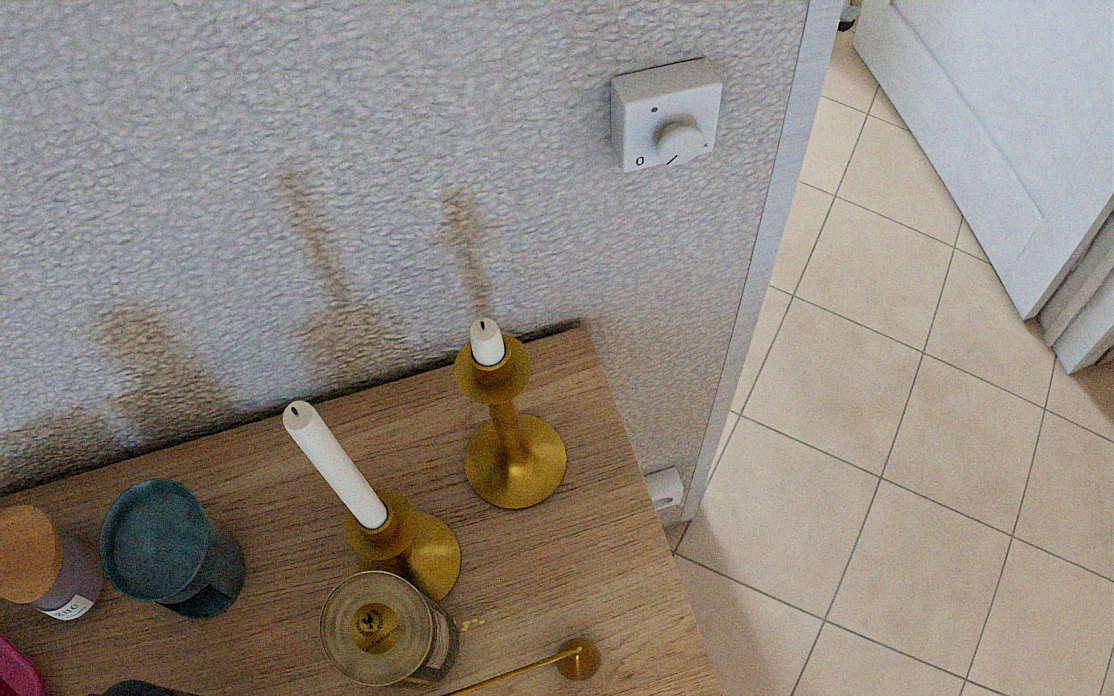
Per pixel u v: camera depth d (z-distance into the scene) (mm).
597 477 730
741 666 1428
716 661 1435
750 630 1459
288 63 461
